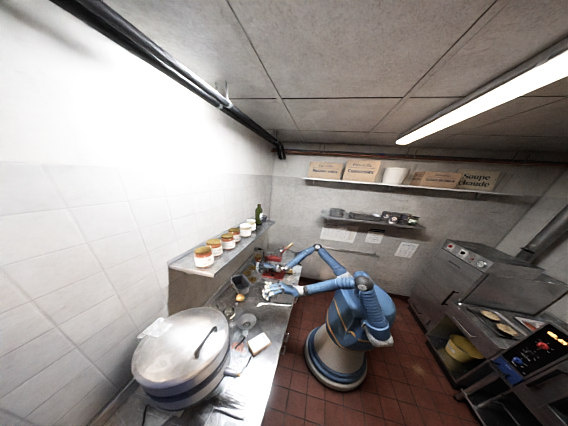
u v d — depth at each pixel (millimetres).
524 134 1066
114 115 498
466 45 437
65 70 395
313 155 1871
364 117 985
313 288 1069
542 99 659
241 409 730
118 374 691
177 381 520
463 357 1491
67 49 391
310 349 1534
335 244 2331
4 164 346
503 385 1265
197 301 1121
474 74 545
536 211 1609
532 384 902
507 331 1221
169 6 393
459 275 1576
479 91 607
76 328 522
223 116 967
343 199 2022
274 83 690
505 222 1761
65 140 418
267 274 1714
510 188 1621
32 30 344
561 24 365
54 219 429
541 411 881
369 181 1629
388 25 399
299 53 512
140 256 671
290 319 2007
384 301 1109
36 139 377
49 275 442
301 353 1631
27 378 444
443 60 493
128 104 525
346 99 781
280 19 404
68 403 545
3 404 415
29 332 430
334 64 549
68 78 401
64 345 503
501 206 1704
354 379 1330
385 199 1917
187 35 475
